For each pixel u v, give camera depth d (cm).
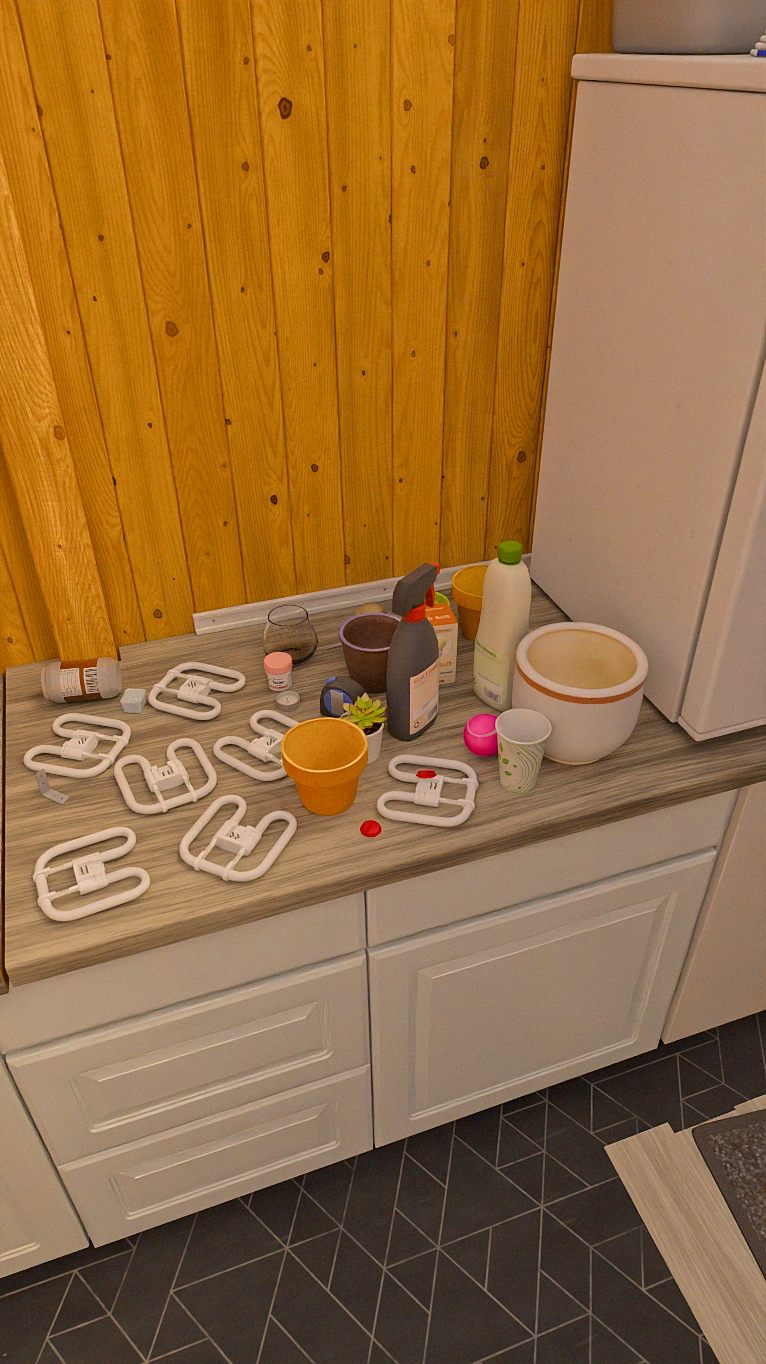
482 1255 162.8
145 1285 159.3
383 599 175.4
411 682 133.5
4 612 152.6
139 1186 148.9
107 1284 159.5
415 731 139.7
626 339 131.9
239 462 151.4
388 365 150.5
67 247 125.4
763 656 129.5
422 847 122.4
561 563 165.5
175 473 148.8
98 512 148.2
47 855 119.6
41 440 134.2
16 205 120.6
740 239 106.1
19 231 120.5
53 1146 134.6
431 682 137.6
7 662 158.0
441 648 148.4
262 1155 156.5
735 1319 154.0
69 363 133.9
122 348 135.1
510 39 129.0
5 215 116.8
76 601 150.7
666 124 114.3
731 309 109.9
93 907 112.4
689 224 114.0
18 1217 143.5
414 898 129.6
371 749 134.5
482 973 147.0
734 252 107.4
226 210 129.3
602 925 151.2
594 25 131.7
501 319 152.6
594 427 145.2
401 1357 150.3
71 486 139.6
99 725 144.7
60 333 131.2
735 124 103.2
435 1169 175.2
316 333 143.5
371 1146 168.5
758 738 140.6
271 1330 153.6
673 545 131.1
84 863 117.8
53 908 112.3
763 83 97.6
